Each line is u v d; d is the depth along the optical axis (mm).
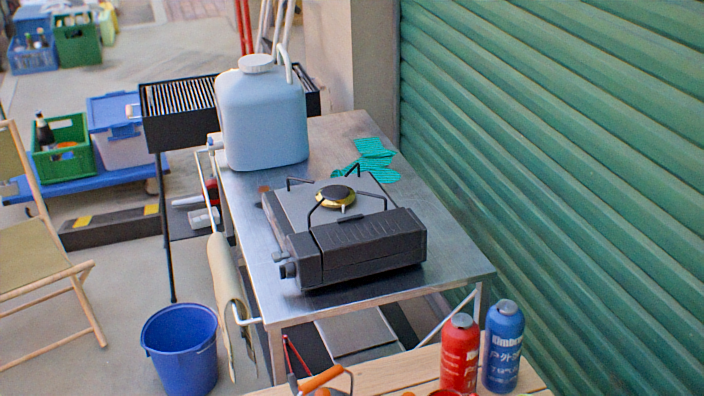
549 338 1766
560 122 1526
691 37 1112
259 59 1797
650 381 1386
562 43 1465
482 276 1428
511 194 1819
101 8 5403
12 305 2645
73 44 4851
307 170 1834
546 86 1558
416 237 1406
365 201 1558
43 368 2348
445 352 1193
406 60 2400
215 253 1560
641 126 1270
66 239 2906
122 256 2900
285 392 1296
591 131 1425
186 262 2847
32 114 4232
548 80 1542
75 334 2388
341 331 1977
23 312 2607
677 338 1283
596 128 1417
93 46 4903
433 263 1461
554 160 1590
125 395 2230
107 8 5525
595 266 1513
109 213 3150
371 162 1847
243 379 2272
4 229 2424
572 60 1439
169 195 3325
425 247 1427
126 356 2384
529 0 1557
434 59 2154
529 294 1824
